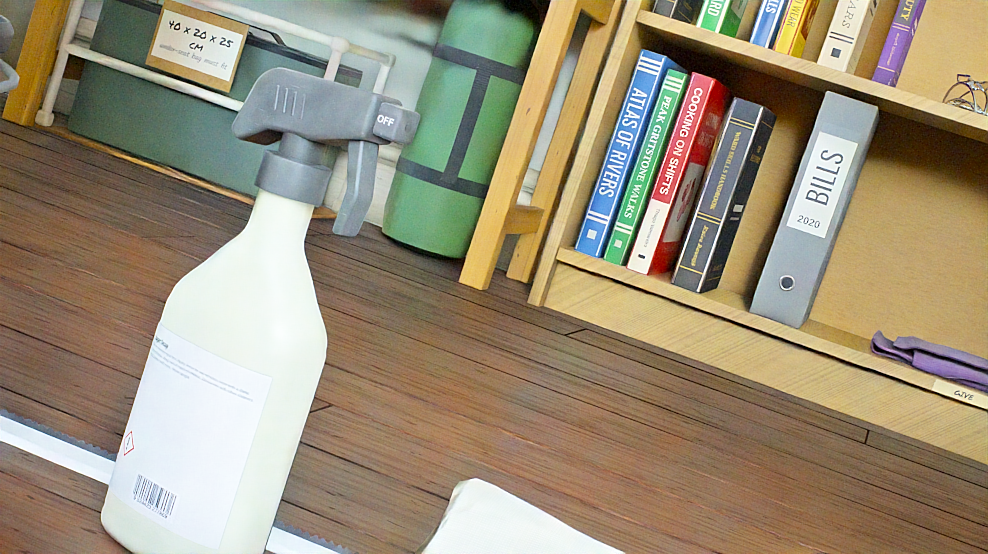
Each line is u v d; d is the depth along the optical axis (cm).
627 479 133.5
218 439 76.8
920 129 239.1
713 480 145.1
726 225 225.9
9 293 127.7
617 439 149.7
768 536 129.5
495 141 239.4
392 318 176.0
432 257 244.7
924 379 214.6
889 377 218.0
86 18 275.1
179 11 235.9
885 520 152.7
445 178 237.1
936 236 239.1
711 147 242.6
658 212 224.8
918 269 239.9
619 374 189.4
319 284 183.2
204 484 77.1
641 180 225.8
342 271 199.3
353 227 76.6
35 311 124.5
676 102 224.5
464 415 137.8
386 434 121.8
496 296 223.4
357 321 167.0
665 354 220.4
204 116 238.1
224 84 234.5
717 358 223.6
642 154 225.7
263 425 76.6
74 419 99.0
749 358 222.6
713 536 123.3
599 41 245.3
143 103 240.4
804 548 129.4
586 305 227.9
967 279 238.2
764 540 127.6
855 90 216.7
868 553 135.6
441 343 170.1
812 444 184.4
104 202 191.9
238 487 76.9
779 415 198.7
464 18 236.9
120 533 79.6
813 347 218.0
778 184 244.4
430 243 239.8
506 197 222.4
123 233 174.1
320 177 77.8
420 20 261.0
